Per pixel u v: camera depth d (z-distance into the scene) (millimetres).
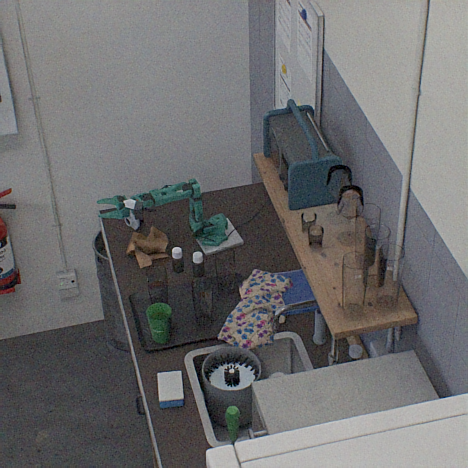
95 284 4509
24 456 4099
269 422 2423
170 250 3594
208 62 3956
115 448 4113
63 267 4384
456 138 2193
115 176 4179
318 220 2896
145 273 3510
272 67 3651
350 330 2581
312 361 3194
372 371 2532
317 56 3016
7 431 4193
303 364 3185
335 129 3036
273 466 1784
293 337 3268
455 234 2291
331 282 2707
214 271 3509
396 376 2519
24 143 3981
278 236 3636
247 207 3760
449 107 2200
